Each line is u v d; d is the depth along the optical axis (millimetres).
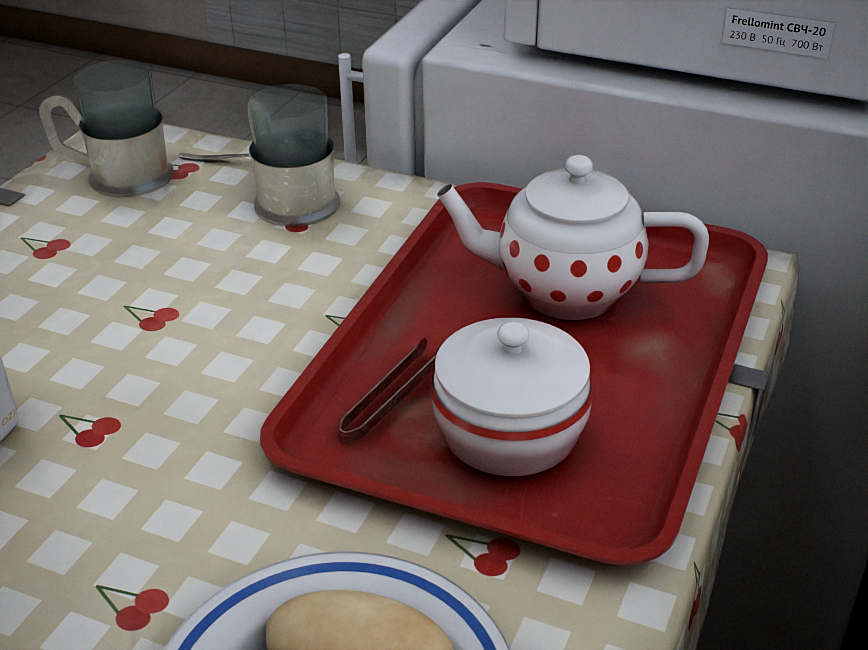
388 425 826
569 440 761
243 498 773
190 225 1045
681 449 800
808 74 961
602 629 685
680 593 706
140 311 942
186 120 2824
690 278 917
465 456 772
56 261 1001
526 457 753
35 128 2798
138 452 810
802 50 952
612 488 774
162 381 871
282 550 737
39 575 723
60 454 809
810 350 1078
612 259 871
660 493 769
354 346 891
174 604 703
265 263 996
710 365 873
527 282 891
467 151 1106
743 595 1288
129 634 686
